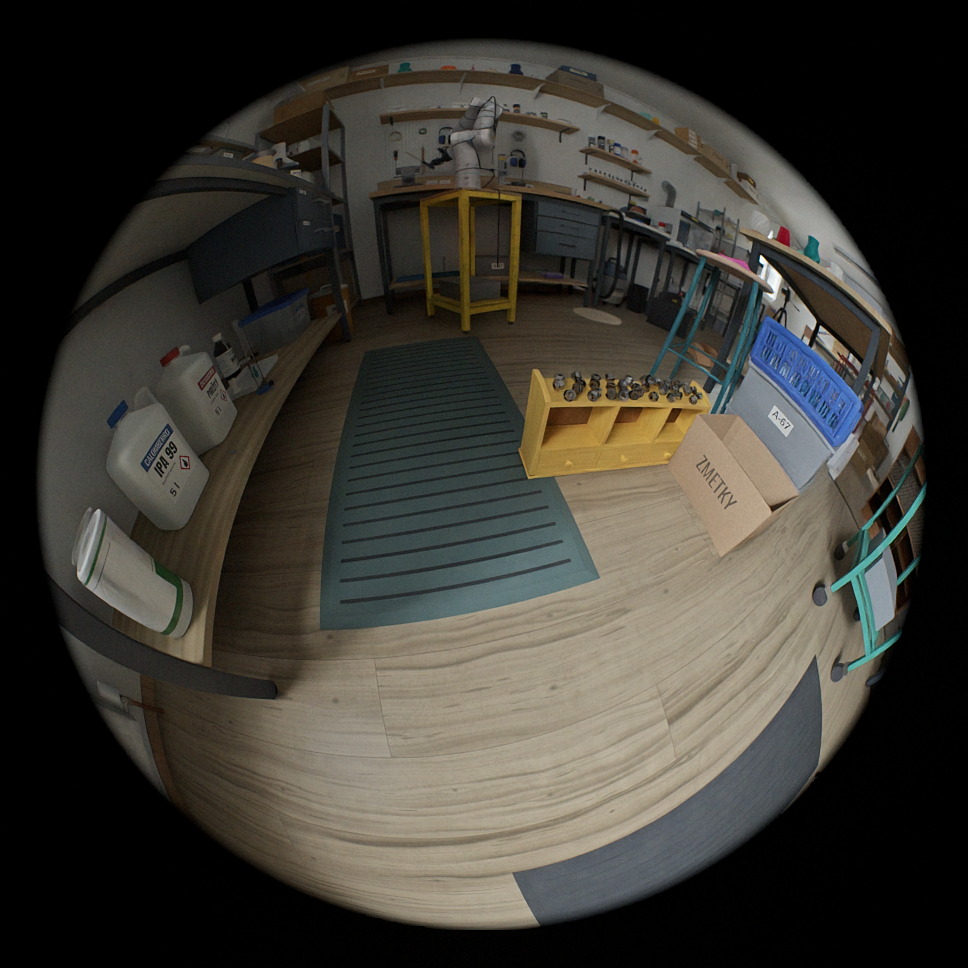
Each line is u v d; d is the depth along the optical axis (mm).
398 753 290
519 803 229
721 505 500
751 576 457
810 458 358
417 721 333
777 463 448
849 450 541
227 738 209
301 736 276
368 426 787
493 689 374
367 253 1558
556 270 1975
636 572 502
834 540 453
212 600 267
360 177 993
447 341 1200
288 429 805
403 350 1146
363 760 271
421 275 1637
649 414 609
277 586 467
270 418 544
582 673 384
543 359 1090
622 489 643
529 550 537
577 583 494
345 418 826
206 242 326
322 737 286
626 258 1832
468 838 174
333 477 663
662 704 321
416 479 654
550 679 382
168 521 295
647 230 1264
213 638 355
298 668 365
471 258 1307
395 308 1708
